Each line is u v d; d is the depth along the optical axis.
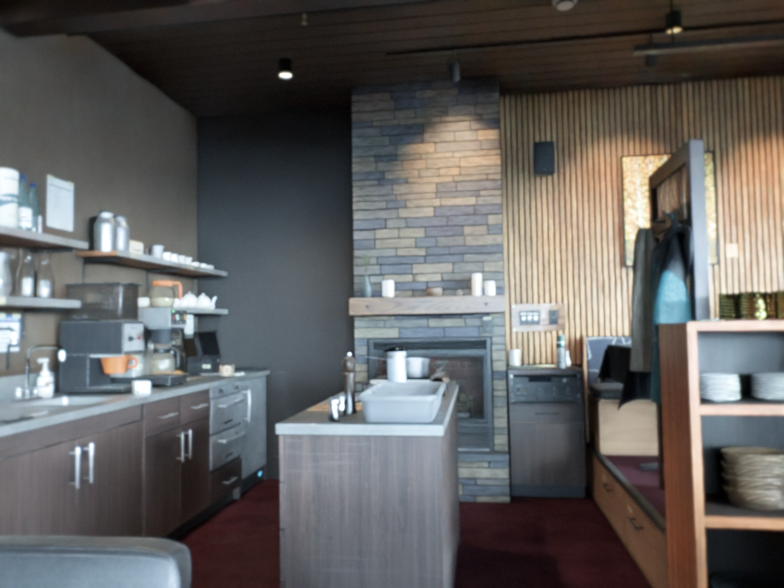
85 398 3.253
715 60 4.386
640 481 3.494
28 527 2.416
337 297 5.126
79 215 3.760
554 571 3.123
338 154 5.182
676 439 2.484
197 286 5.310
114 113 4.150
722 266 4.670
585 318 4.812
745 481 2.380
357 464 2.187
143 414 3.265
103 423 2.939
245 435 4.683
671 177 3.119
